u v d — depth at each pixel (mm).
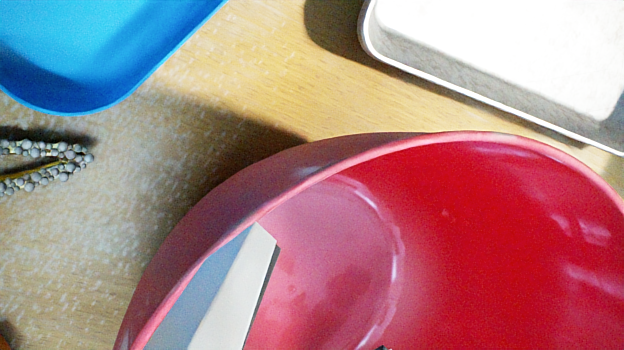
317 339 481
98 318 419
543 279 427
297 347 477
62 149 367
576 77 502
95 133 384
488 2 454
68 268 402
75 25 361
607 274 386
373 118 449
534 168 351
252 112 416
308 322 473
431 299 485
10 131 367
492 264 449
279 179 291
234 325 120
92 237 402
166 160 405
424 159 407
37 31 355
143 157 399
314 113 432
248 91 411
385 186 451
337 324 484
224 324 119
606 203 342
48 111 346
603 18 495
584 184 337
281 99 420
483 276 458
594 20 492
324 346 485
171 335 122
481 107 479
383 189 453
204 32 390
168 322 130
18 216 382
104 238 405
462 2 446
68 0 356
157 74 387
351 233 464
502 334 457
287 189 267
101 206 398
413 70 419
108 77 373
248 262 133
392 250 480
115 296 419
